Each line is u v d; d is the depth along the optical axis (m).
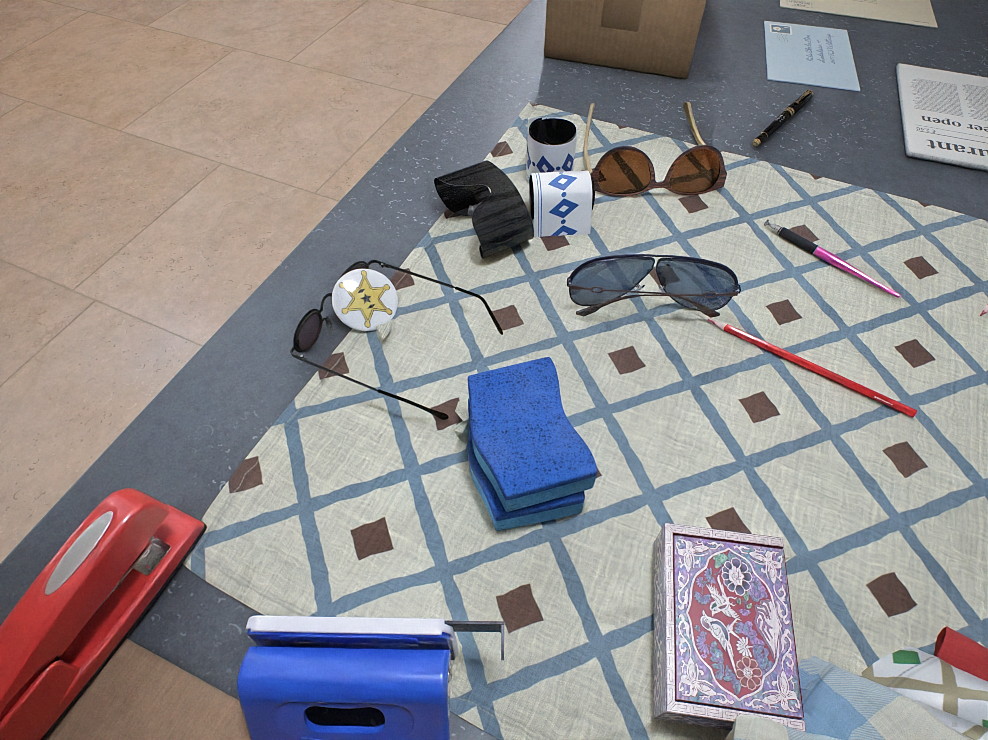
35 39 2.450
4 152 2.001
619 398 0.499
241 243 1.737
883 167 0.678
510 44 0.839
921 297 0.563
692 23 0.730
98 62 2.336
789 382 0.508
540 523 0.437
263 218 1.799
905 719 0.327
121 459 0.469
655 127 0.723
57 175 1.926
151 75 2.275
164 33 2.466
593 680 0.378
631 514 0.441
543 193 0.588
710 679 0.347
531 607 0.403
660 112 0.741
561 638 0.392
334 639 0.342
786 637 0.359
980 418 0.486
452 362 0.521
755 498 0.448
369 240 0.611
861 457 0.467
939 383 0.506
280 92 2.199
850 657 0.384
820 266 0.586
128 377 1.466
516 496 0.395
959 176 0.669
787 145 0.702
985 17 0.889
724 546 0.392
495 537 0.431
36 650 0.335
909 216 0.629
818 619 0.397
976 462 0.464
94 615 0.384
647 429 0.482
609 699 0.371
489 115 0.738
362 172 1.924
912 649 0.378
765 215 0.629
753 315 0.550
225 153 1.987
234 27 2.490
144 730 0.359
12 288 1.640
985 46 0.838
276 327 0.545
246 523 0.438
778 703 0.339
